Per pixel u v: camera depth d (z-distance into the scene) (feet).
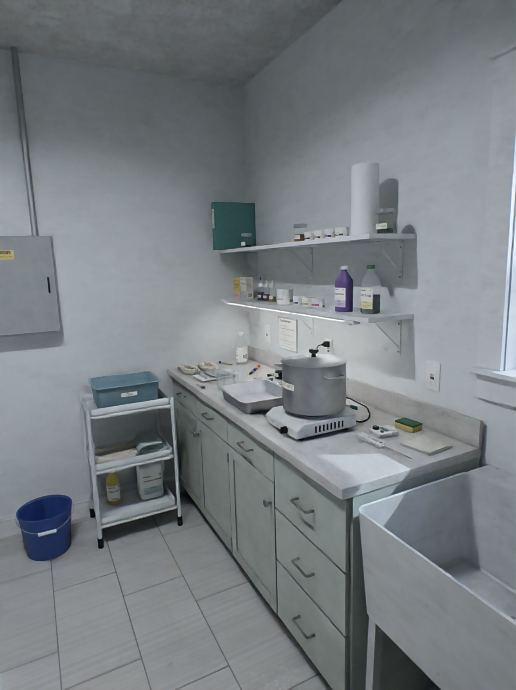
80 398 9.106
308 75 7.629
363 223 5.972
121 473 9.860
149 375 9.394
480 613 3.179
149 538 8.775
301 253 8.394
